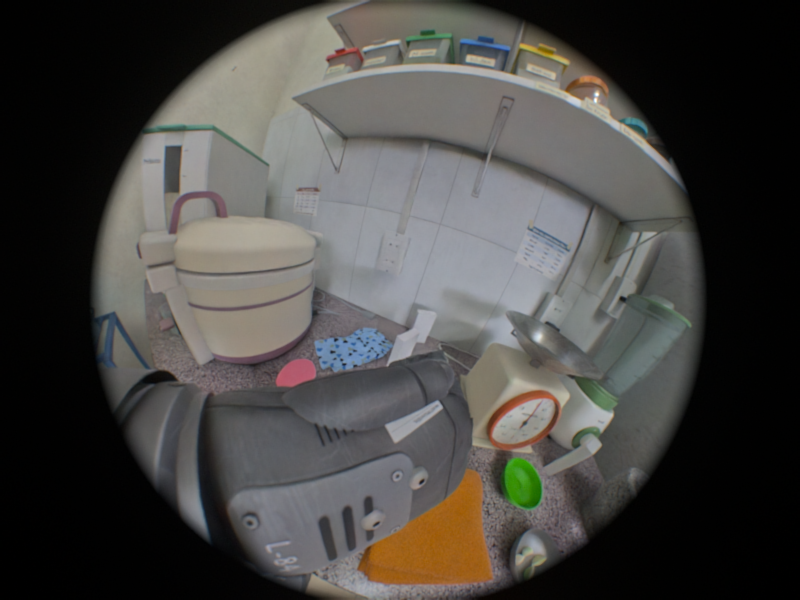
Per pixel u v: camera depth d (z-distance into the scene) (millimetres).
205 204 210
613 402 146
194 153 141
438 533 85
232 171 257
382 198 426
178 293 111
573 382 240
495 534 81
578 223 267
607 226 231
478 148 288
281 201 546
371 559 54
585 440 155
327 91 176
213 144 158
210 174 190
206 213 222
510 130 187
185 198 94
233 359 187
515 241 351
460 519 99
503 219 344
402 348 304
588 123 82
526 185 291
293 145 437
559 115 102
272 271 189
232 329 168
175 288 107
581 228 268
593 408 169
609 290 272
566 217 277
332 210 488
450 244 413
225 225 133
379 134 340
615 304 253
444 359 62
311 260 282
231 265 138
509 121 167
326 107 229
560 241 304
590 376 132
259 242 159
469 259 410
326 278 594
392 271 457
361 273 535
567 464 129
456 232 397
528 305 390
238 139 356
